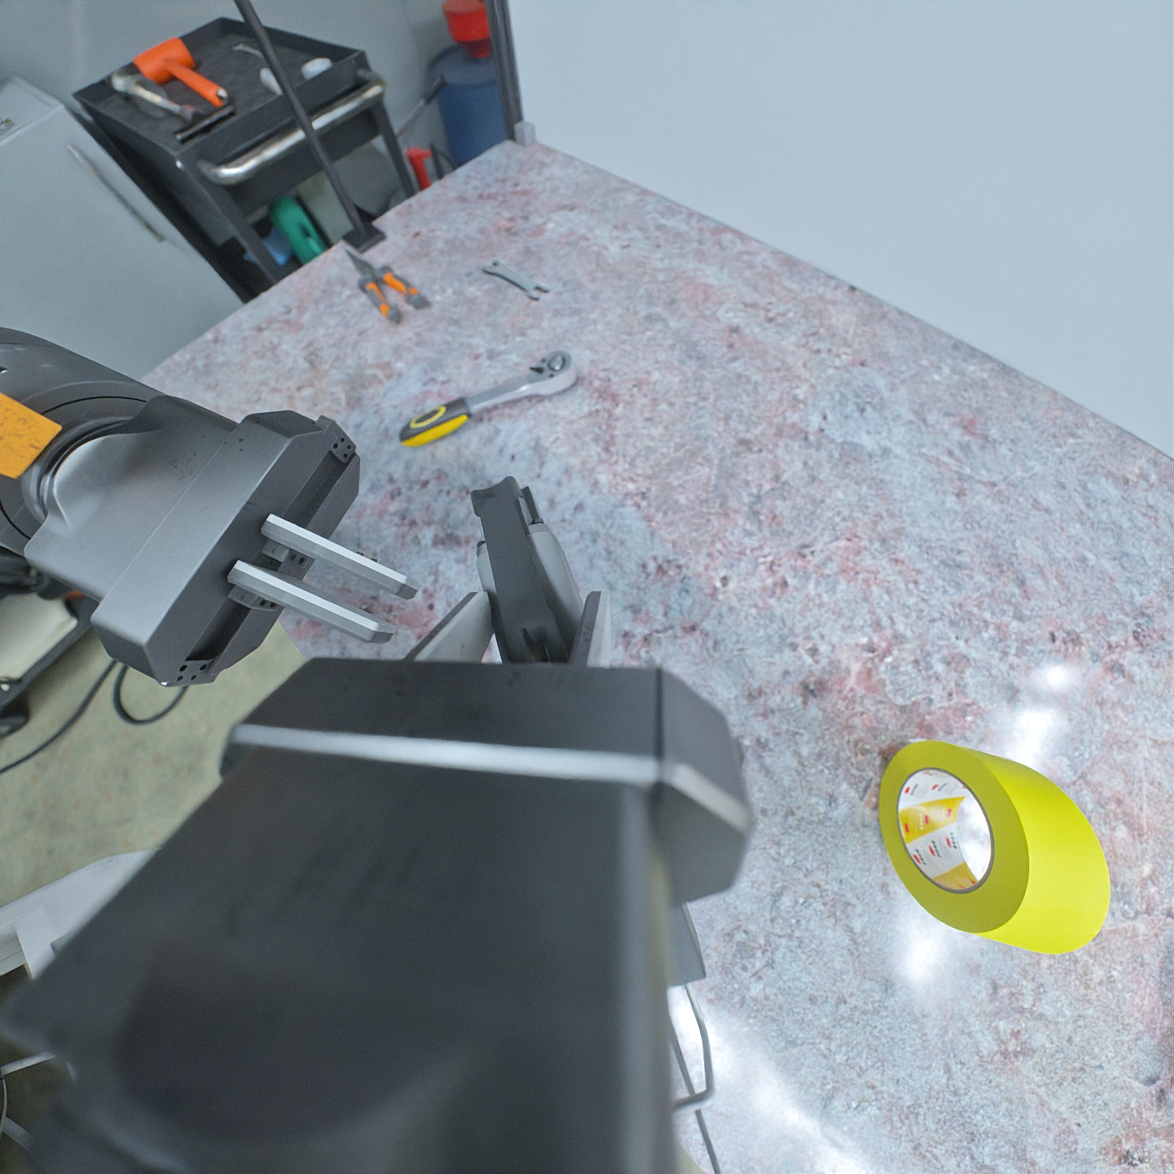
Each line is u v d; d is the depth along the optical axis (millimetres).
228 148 618
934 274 440
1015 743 318
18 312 670
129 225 714
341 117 638
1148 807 294
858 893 292
